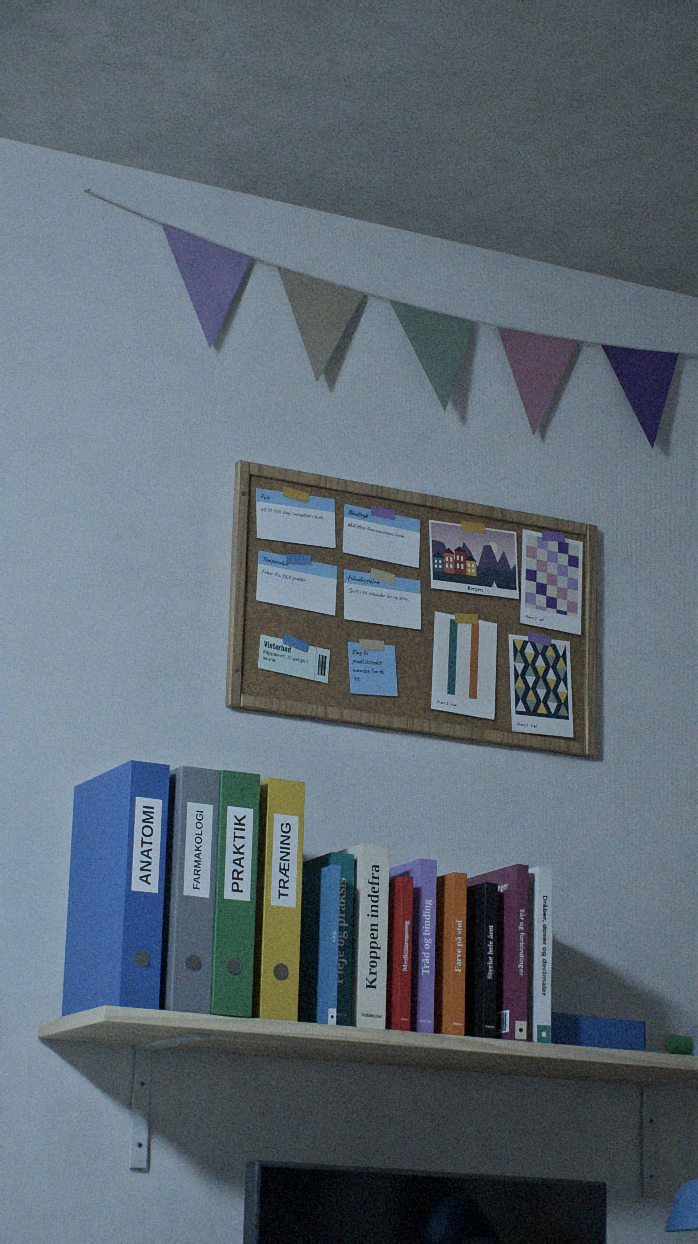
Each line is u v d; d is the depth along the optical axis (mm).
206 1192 3607
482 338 4115
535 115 3703
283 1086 3692
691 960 4038
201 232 3931
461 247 4134
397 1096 3767
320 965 3534
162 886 3425
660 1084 3905
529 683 4002
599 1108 3910
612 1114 3918
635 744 4078
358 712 3855
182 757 3732
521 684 3995
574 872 3979
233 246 3950
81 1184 3531
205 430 3862
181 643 3770
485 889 3667
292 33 3491
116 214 3874
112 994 3388
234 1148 3639
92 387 3795
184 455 3837
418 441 4021
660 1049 3979
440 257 4113
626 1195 3899
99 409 3792
